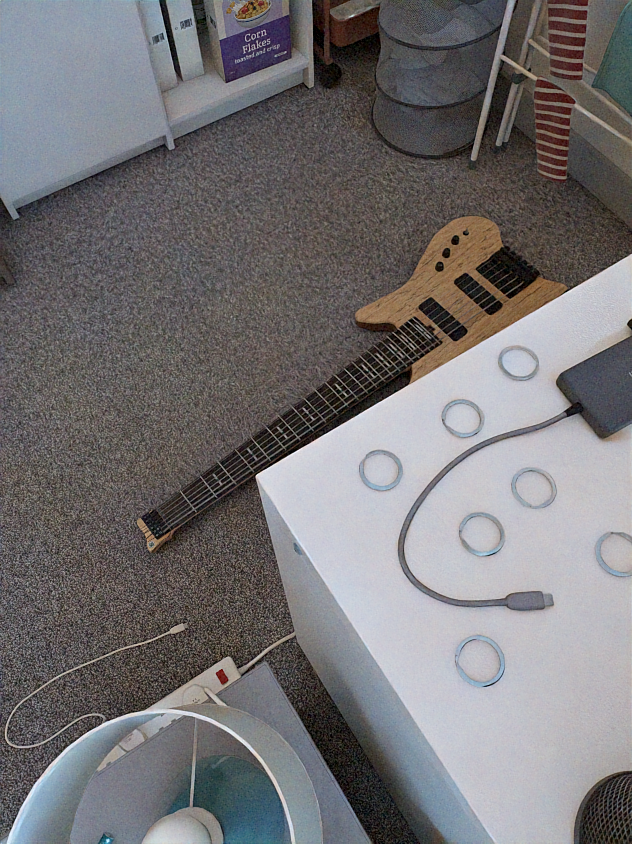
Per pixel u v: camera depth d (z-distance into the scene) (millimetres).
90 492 1316
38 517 1295
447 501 484
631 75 1196
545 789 402
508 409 516
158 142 1720
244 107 1785
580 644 439
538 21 1413
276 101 1806
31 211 1644
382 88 1777
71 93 1445
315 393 1348
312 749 658
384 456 500
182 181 1681
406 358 1381
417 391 524
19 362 1451
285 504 485
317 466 498
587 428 508
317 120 1771
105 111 1521
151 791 644
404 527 471
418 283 1475
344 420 1377
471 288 1457
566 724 418
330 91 1821
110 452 1353
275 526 548
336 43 1722
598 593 453
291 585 700
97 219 1630
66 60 1386
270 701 677
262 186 1669
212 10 1557
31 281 1549
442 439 506
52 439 1368
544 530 473
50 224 1625
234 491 1312
